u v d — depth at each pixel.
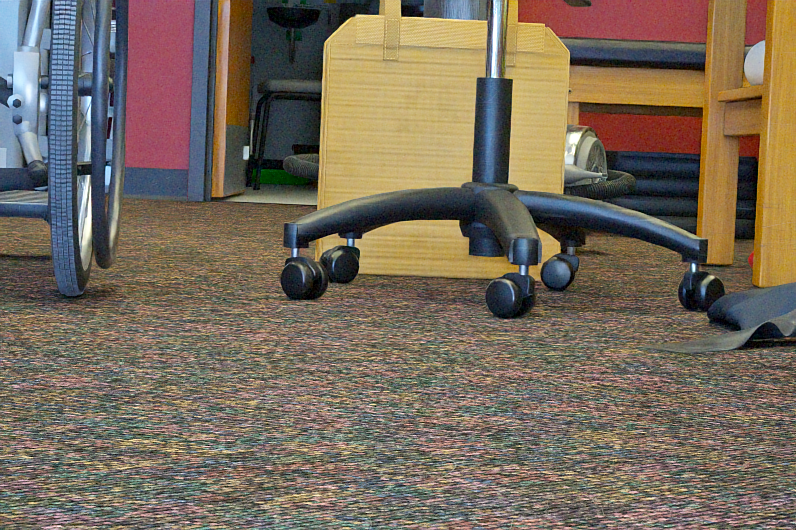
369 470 1.227
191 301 2.433
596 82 4.838
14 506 1.060
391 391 1.627
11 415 1.397
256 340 1.993
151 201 6.064
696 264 2.611
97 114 2.212
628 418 1.523
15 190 3.190
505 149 2.643
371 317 2.317
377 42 3.046
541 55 3.078
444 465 1.259
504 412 1.526
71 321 2.109
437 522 1.066
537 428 1.446
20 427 1.342
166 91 6.238
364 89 3.050
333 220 2.548
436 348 1.991
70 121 2.181
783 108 3.092
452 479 1.207
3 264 2.952
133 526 1.020
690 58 4.804
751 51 3.665
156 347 1.887
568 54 3.082
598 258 3.857
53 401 1.478
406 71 3.056
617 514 1.113
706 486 1.222
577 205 2.619
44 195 3.155
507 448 1.342
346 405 1.527
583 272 3.379
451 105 3.066
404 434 1.387
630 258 3.909
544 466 1.272
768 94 3.097
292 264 2.523
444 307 2.508
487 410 1.534
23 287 2.537
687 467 1.293
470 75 3.068
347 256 2.845
